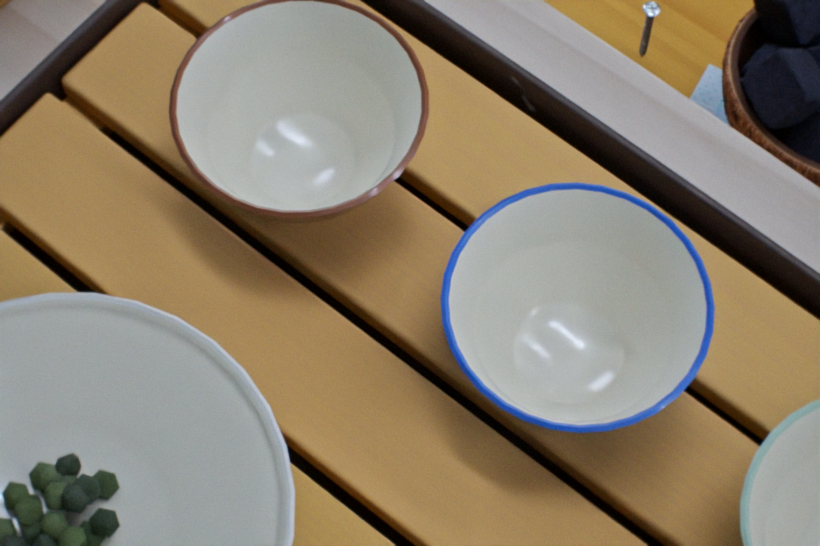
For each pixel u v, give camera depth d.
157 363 0.411
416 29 0.474
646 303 0.419
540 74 0.515
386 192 0.446
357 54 0.440
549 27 0.523
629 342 0.422
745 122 0.755
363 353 0.427
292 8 0.436
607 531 0.408
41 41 0.518
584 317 0.427
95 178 0.446
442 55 0.475
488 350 0.413
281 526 0.390
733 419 0.465
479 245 0.410
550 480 0.413
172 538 0.400
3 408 0.410
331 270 0.436
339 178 0.443
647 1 0.854
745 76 0.743
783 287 0.444
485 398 0.423
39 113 0.455
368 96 0.442
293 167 0.444
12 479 0.407
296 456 0.459
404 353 0.472
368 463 0.415
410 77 0.428
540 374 0.421
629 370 0.418
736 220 0.439
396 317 0.431
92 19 0.462
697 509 0.411
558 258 0.423
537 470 0.414
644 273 0.418
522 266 0.422
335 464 0.414
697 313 0.403
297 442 0.417
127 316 0.413
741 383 0.425
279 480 0.395
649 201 0.446
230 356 0.407
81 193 0.445
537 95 0.457
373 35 0.434
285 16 0.437
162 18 0.468
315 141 0.447
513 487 0.413
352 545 0.406
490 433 0.418
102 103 0.456
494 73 0.464
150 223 0.441
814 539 0.403
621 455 0.416
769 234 0.494
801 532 0.404
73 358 0.413
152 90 0.458
